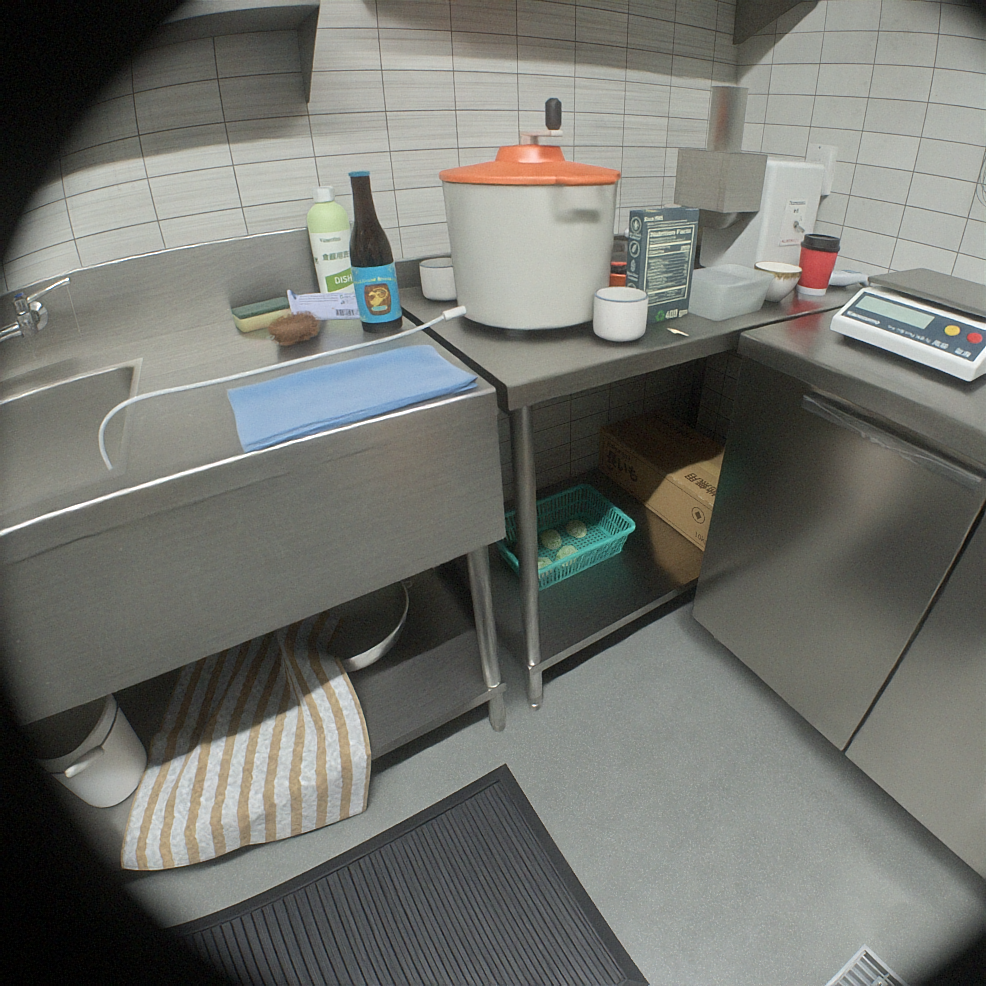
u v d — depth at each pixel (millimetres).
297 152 928
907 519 791
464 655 1157
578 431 1691
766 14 1212
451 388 708
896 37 1015
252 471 588
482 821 1023
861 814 1031
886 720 926
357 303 886
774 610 1097
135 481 528
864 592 896
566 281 855
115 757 800
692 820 1035
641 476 1584
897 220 1175
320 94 900
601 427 1695
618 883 936
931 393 746
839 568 927
